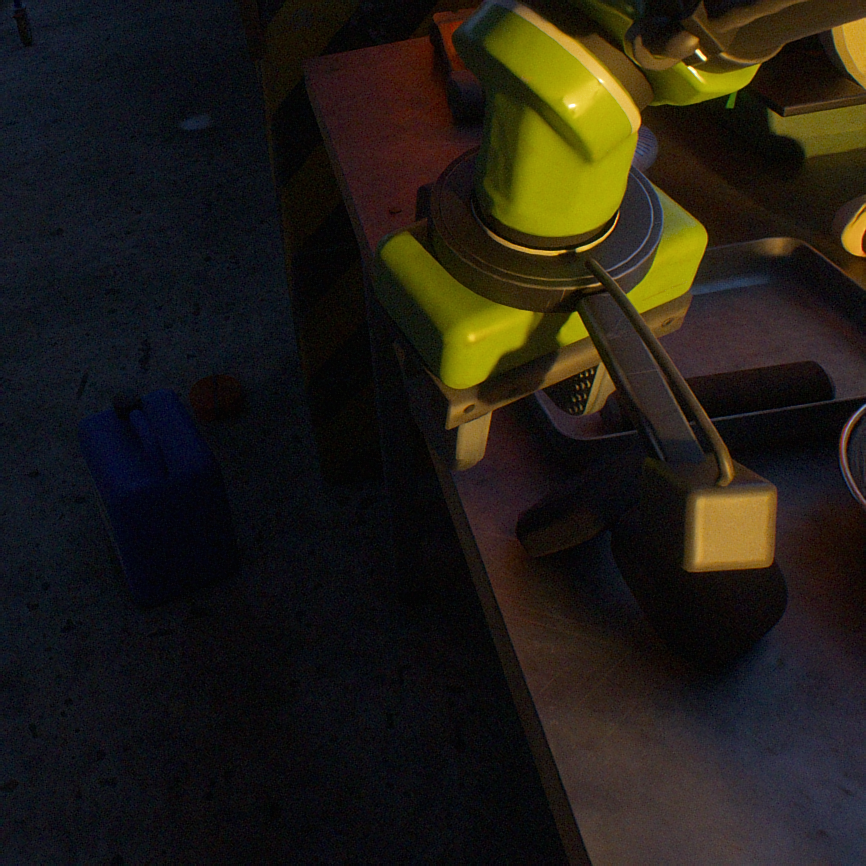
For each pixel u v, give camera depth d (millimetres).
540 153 271
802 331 564
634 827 365
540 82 245
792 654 407
